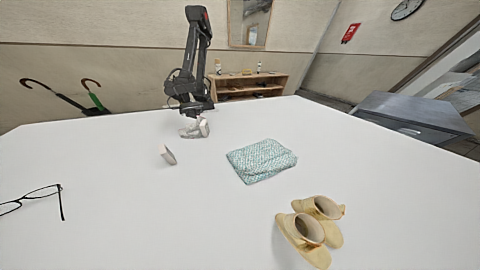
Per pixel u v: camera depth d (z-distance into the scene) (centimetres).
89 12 85.1
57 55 95.0
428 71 190.5
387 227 27.8
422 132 75.0
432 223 28.8
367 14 208.5
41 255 22.6
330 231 24.5
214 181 36.2
